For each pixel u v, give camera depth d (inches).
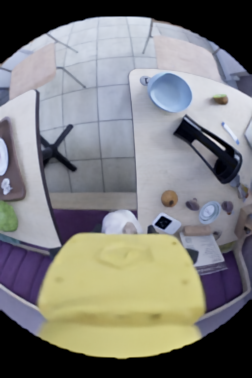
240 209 18.54
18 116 15.40
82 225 35.84
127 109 40.47
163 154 16.63
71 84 37.41
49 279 2.47
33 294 26.76
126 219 7.89
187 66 19.29
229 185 17.25
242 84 21.39
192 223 20.07
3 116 15.21
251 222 16.55
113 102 39.81
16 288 26.19
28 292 27.09
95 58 32.91
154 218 20.07
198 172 17.05
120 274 2.83
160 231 20.91
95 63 33.90
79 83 33.77
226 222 19.75
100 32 26.00
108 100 39.62
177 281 2.47
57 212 35.58
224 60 19.86
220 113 13.57
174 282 2.45
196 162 16.59
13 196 20.06
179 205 19.03
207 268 13.46
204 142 12.79
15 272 32.24
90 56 32.45
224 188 17.51
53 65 20.55
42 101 39.76
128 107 40.19
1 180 19.63
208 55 15.80
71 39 27.16
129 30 25.14
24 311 21.34
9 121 14.84
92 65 34.27
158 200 18.96
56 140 43.39
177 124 15.07
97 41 28.84
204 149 15.83
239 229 18.45
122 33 26.38
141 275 2.78
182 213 19.49
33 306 21.46
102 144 45.33
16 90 22.59
